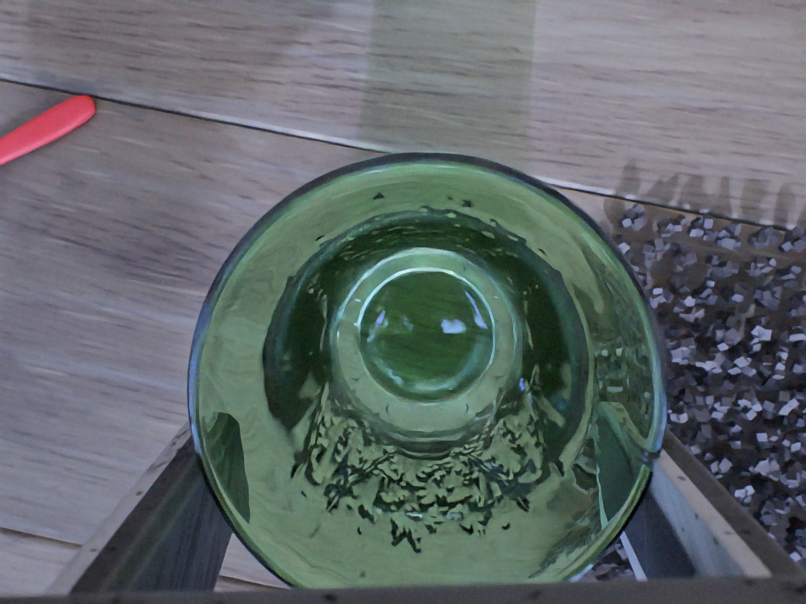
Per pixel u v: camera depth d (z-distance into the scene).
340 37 0.247
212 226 0.249
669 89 0.242
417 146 0.246
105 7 0.250
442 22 0.245
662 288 0.225
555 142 0.244
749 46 0.241
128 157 0.250
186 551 0.091
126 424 0.251
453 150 0.246
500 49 0.245
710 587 0.054
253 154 0.249
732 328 0.219
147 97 0.250
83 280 0.252
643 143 0.243
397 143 0.246
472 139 0.245
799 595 0.053
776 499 0.231
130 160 0.250
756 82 0.241
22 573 0.254
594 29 0.243
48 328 0.252
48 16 0.251
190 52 0.249
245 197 0.249
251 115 0.248
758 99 0.241
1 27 0.252
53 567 0.253
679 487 0.087
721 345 0.221
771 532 0.220
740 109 0.241
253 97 0.248
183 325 0.250
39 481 0.253
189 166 0.250
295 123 0.248
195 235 0.250
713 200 0.242
